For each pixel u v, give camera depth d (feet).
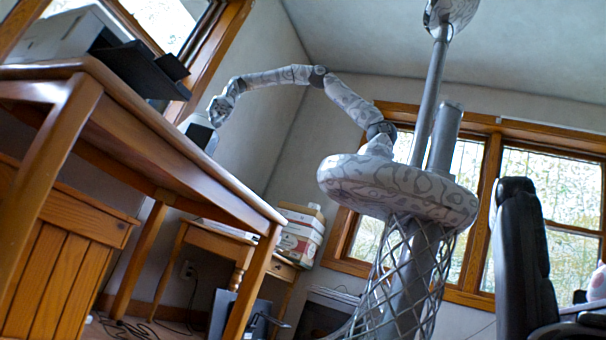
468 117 8.293
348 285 7.635
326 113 9.780
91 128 3.450
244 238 5.805
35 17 3.811
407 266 3.385
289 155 9.583
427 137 3.507
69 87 2.029
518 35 6.652
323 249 8.175
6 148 3.537
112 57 2.619
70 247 2.762
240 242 5.921
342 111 9.637
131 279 5.257
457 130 3.914
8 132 3.526
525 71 7.492
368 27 8.186
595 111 7.270
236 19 6.878
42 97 2.281
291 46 9.136
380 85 9.604
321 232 8.099
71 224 2.695
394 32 8.038
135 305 5.827
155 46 5.811
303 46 9.708
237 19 6.905
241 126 7.904
